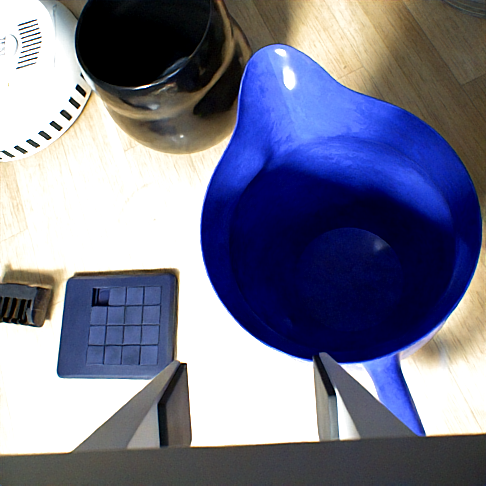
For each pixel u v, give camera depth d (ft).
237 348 0.939
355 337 0.867
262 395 0.903
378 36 1.048
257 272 0.856
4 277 1.120
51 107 1.110
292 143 0.692
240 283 0.775
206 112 0.895
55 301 1.068
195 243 1.022
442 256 0.774
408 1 1.053
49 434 0.987
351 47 1.057
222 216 0.638
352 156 0.770
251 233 0.827
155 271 1.028
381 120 0.598
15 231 1.147
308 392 0.884
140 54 1.089
